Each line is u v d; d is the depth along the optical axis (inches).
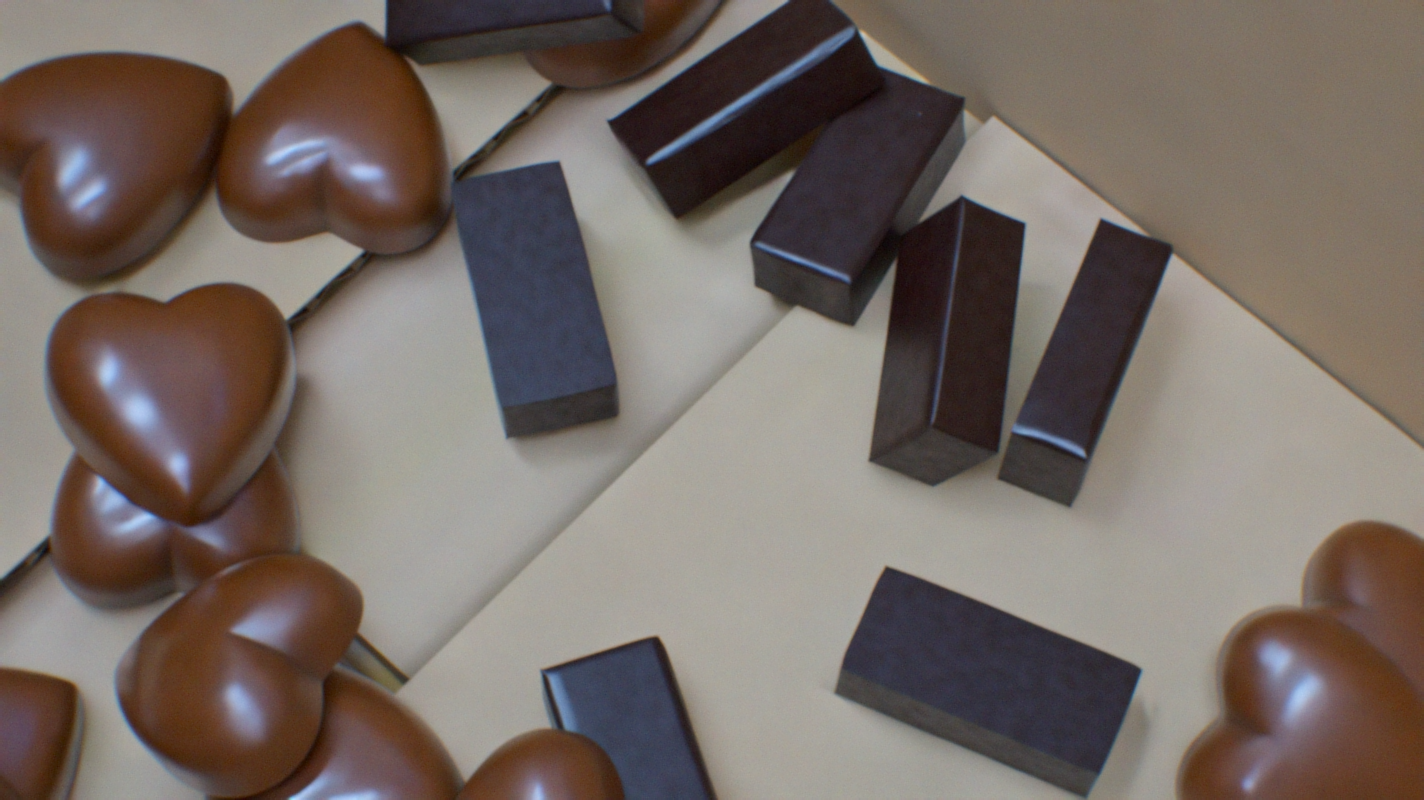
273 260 15.26
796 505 14.76
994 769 14.17
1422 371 14.57
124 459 13.87
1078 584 14.63
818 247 14.93
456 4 15.30
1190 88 14.24
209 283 15.18
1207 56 13.92
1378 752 13.52
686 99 15.34
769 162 15.89
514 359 14.66
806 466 14.86
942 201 15.59
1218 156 14.51
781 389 15.04
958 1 15.28
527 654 14.33
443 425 15.10
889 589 14.10
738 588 14.54
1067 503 14.76
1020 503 14.81
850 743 14.20
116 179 14.70
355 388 15.17
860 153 15.24
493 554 14.79
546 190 15.09
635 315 15.43
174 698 13.39
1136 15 14.12
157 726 13.44
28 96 14.88
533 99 15.76
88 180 14.67
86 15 15.90
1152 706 14.35
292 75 15.29
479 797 13.31
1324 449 15.02
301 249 15.29
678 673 14.32
